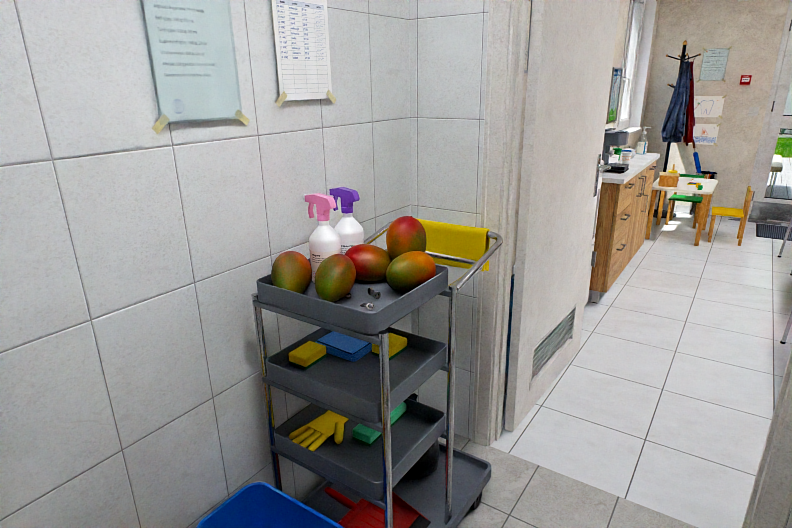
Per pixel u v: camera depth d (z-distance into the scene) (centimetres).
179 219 120.6
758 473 164.1
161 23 107.6
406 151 194.2
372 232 185.4
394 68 178.9
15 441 99.8
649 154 414.2
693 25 528.3
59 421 106.0
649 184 412.8
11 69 88.8
